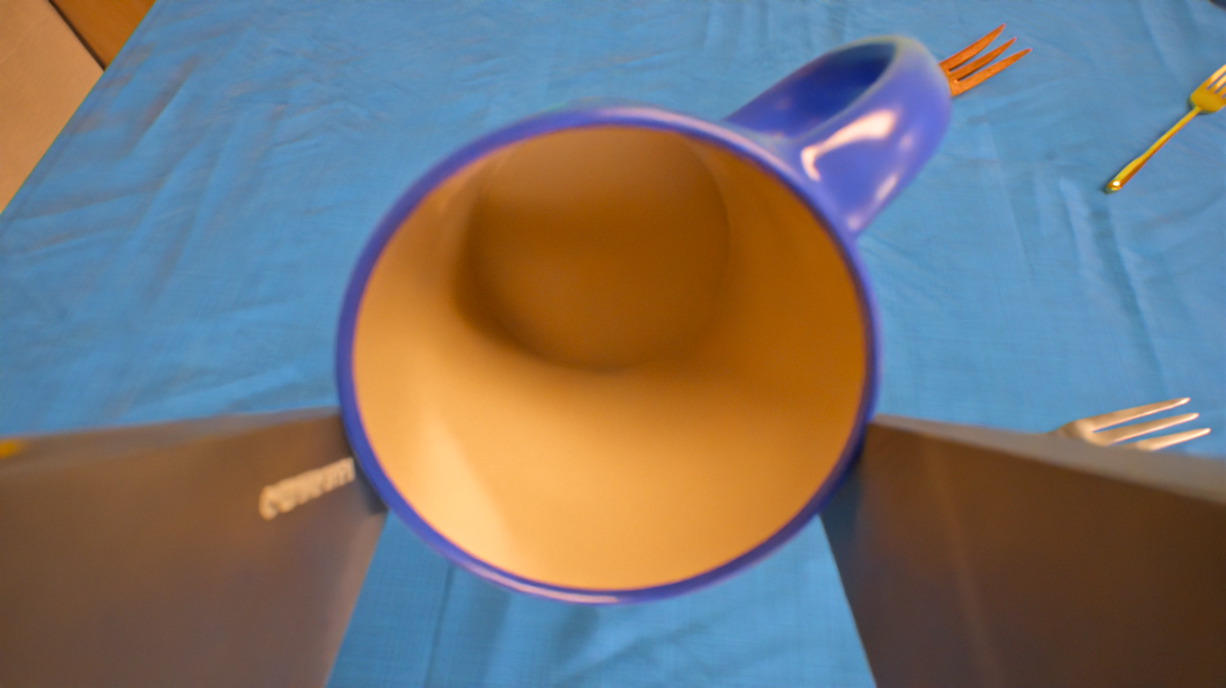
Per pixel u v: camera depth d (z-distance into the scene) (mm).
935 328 369
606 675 278
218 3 501
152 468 55
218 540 65
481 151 79
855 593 99
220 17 493
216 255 383
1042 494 57
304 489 83
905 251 396
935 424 91
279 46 478
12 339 352
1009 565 62
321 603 89
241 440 69
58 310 362
